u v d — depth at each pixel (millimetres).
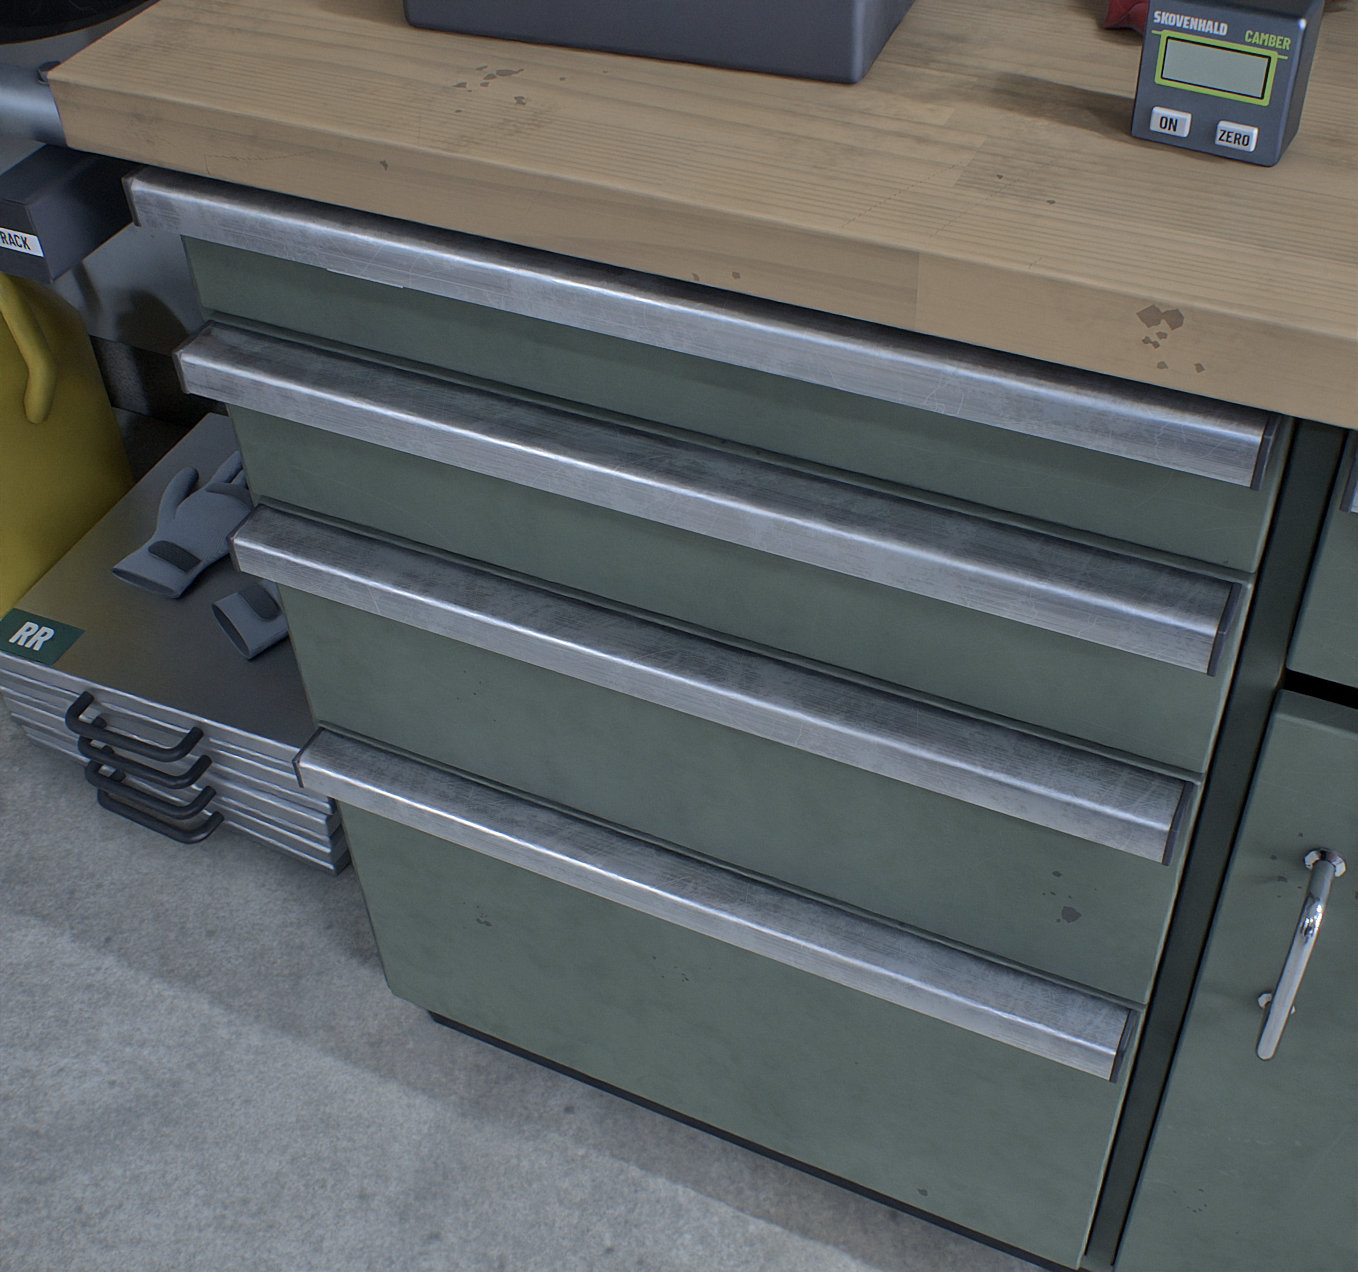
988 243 612
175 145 747
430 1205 1269
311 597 974
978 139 670
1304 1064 852
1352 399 575
